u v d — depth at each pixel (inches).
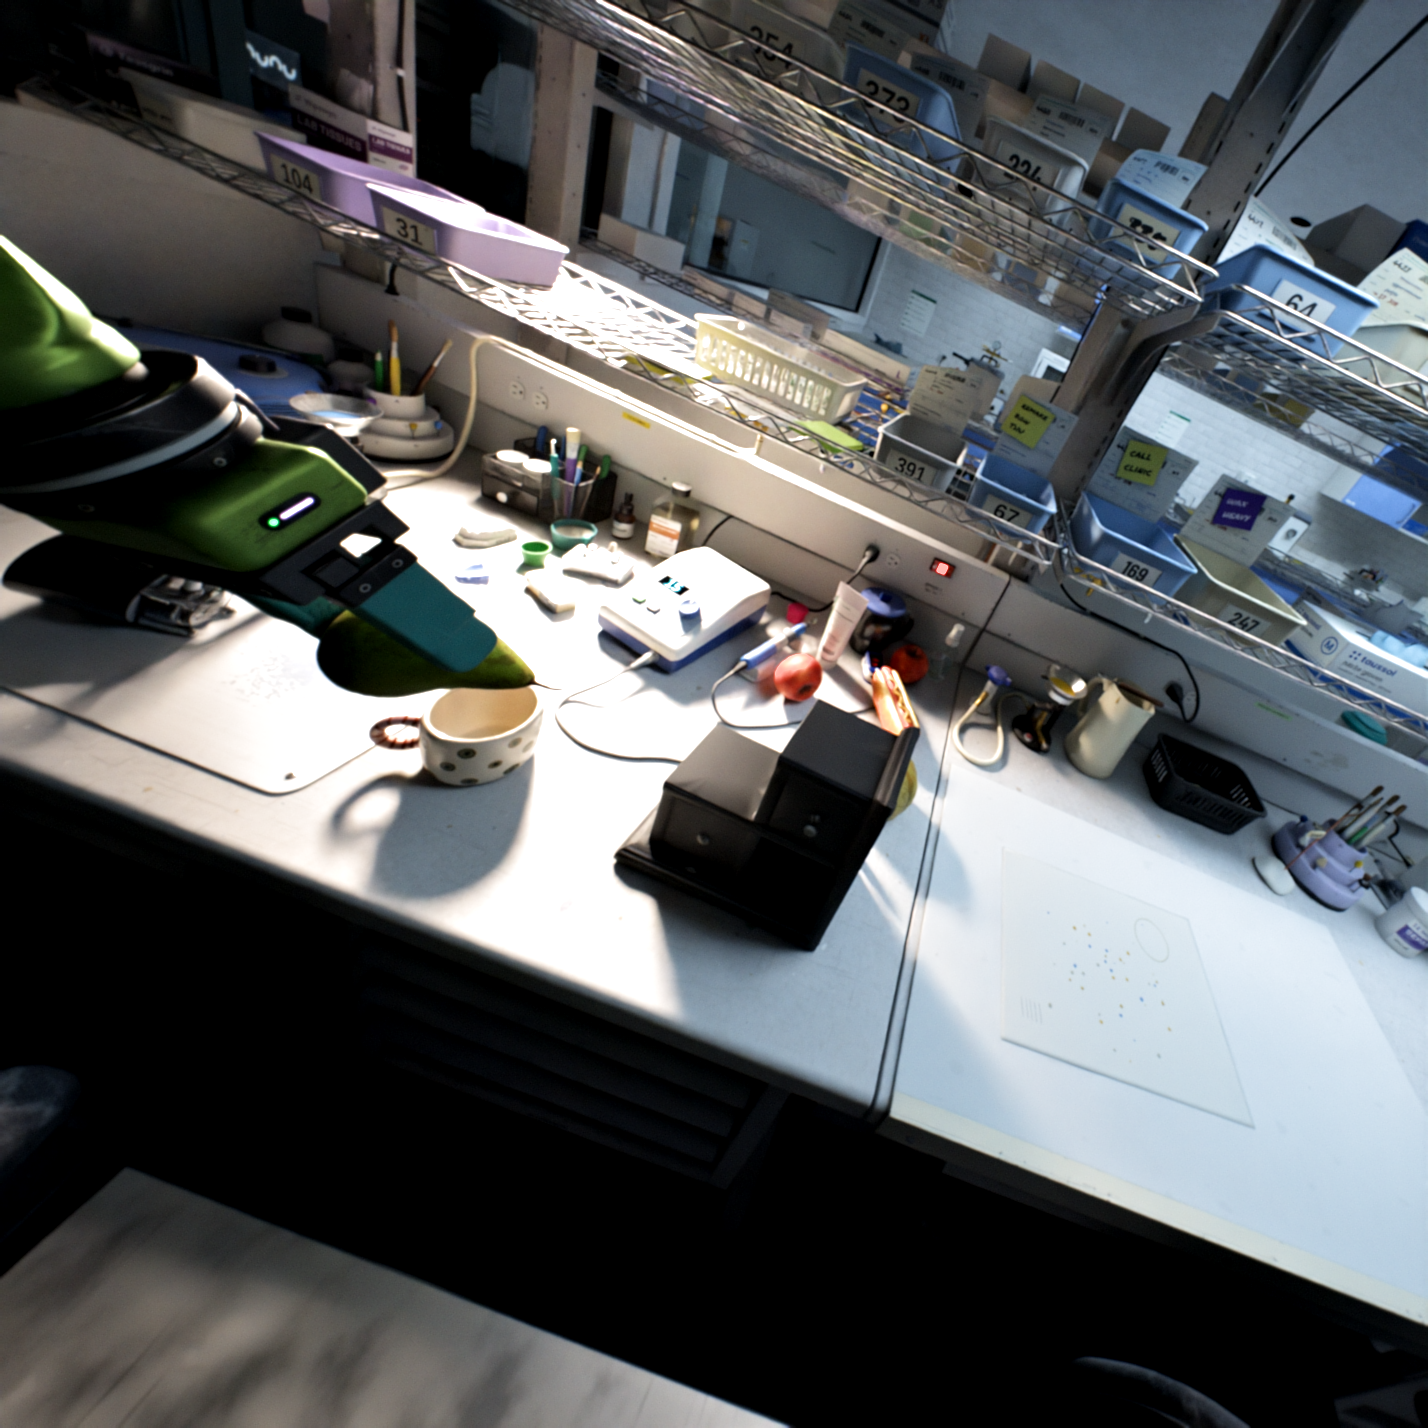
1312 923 32.79
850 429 32.62
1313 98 67.72
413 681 10.74
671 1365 28.31
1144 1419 15.92
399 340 36.01
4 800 17.19
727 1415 14.03
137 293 29.44
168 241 29.66
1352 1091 24.30
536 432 37.98
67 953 19.98
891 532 37.14
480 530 30.77
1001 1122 17.97
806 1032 18.02
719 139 44.44
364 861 17.05
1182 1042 22.94
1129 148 42.55
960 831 27.62
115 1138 27.30
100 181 26.83
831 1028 18.40
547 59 41.54
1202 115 38.03
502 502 35.05
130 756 16.87
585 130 44.54
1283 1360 24.05
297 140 26.71
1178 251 20.51
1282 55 26.04
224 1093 29.68
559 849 19.59
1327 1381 24.39
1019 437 30.62
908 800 25.76
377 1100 31.57
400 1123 31.23
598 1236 30.75
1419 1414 24.91
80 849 35.10
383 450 33.38
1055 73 41.29
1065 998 22.45
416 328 35.53
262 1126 29.30
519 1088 21.78
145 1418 11.33
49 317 6.10
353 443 28.39
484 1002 19.37
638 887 19.61
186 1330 12.22
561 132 43.40
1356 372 22.65
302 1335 12.69
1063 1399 18.32
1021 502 25.10
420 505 31.82
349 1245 27.46
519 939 17.00
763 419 25.31
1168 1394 15.73
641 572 35.08
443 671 10.98
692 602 29.65
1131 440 30.21
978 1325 33.74
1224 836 36.93
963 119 25.30
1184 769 40.06
